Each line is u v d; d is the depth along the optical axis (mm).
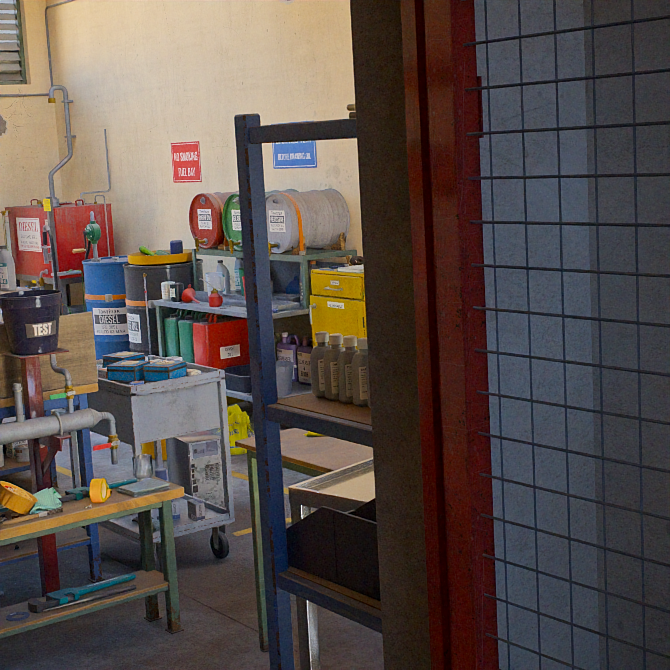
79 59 10531
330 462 4038
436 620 1621
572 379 1657
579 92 1618
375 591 2026
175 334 8326
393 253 1667
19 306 4738
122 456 7567
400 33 1597
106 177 10420
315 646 3384
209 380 5399
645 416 1616
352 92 7639
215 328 8047
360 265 7349
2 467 6796
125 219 10247
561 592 1680
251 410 8692
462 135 1427
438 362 1568
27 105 10892
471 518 1489
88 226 9267
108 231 10086
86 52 10411
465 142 1431
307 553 2165
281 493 2178
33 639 4751
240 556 5587
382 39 1627
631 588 1674
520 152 1564
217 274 8160
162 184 9677
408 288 1651
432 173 1459
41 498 4481
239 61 8590
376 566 2014
